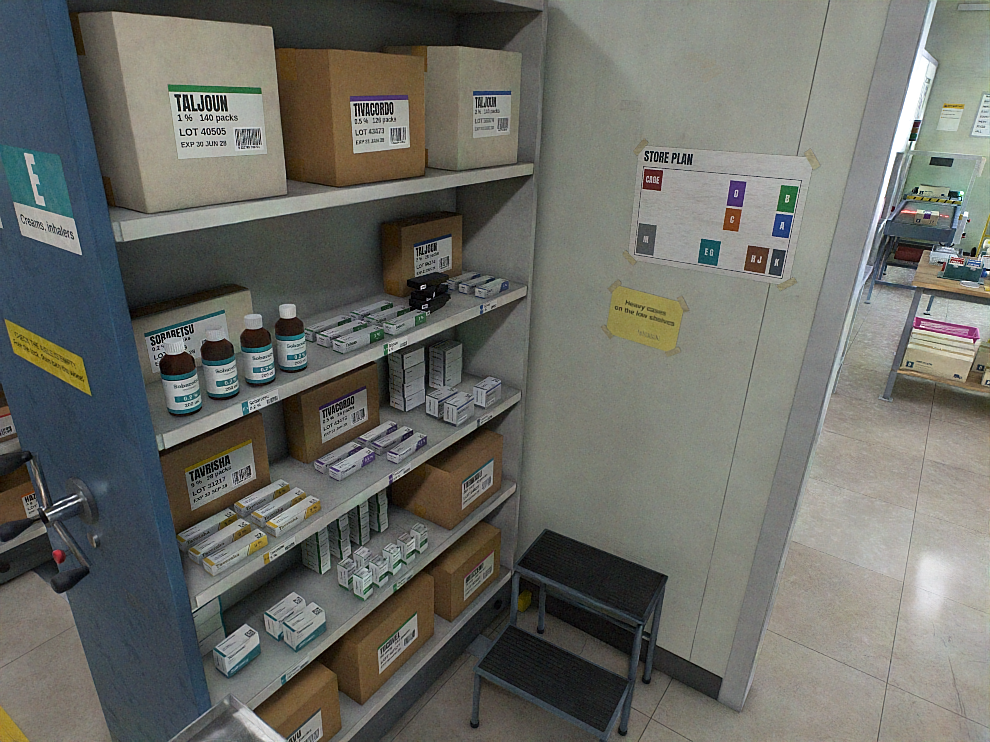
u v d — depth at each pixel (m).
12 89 0.901
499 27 1.720
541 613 2.276
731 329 1.678
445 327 1.641
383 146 1.338
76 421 1.165
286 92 1.269
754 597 1.885
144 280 1.255
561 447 2.125
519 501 2.314
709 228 1.627
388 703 1.890
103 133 0.973
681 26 1.516
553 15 1.682
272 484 1.506
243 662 1.484
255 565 1.315
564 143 1.779
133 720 1.594
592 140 1.730
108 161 0.991
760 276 1.593
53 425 1.242
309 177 1.307
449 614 2.114
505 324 2.026
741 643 1.961
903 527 2.963
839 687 2.149
